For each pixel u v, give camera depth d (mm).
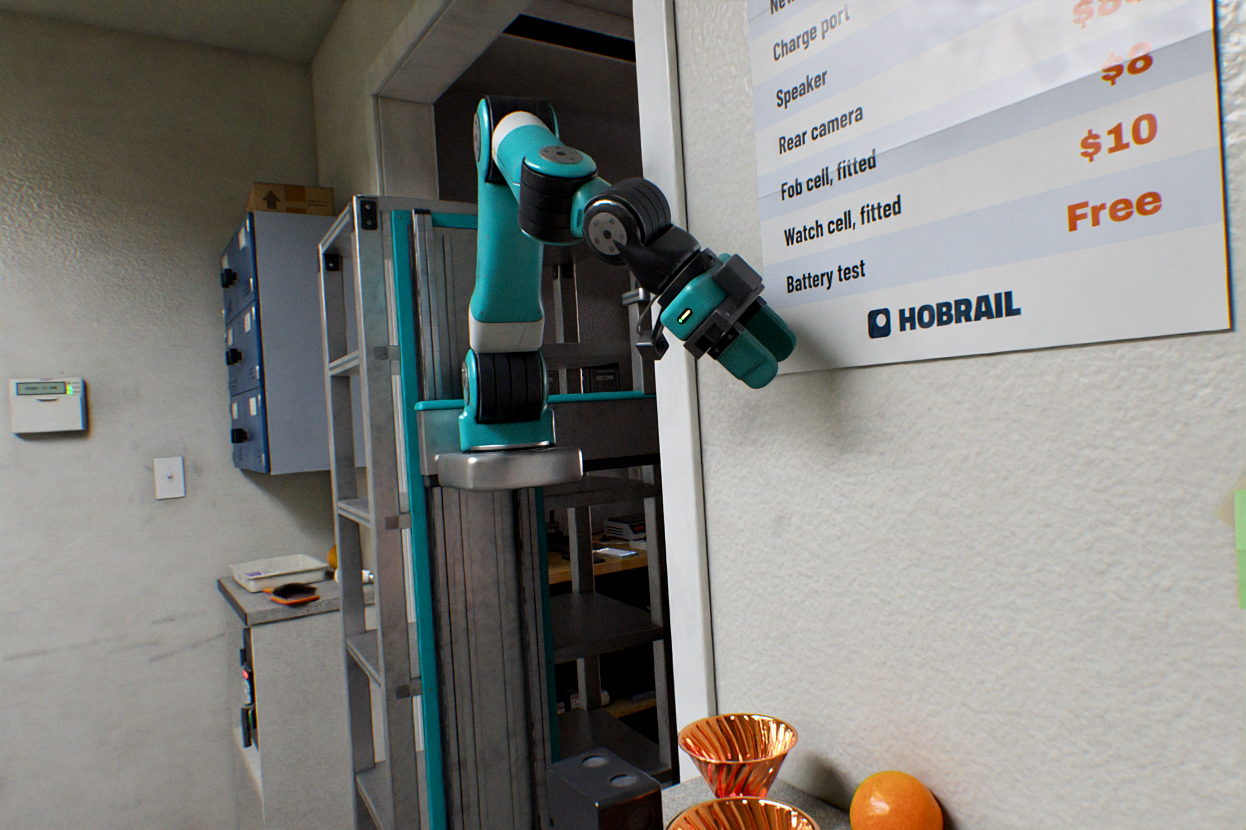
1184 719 550
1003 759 665
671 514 1010
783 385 855
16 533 2080
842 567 800
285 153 2468
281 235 1933
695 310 720
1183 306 533
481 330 1100
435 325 1248
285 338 1932
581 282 3035
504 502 1332
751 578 915
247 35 2314
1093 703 600
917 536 723
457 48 1729
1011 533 648
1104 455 584
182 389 2297
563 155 754
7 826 2054
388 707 1234
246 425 2113
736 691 948
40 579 2105
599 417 1353
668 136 971
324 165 2449
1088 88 575
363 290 1230
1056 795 628
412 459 1256
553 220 759
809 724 850
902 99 708
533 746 1324
